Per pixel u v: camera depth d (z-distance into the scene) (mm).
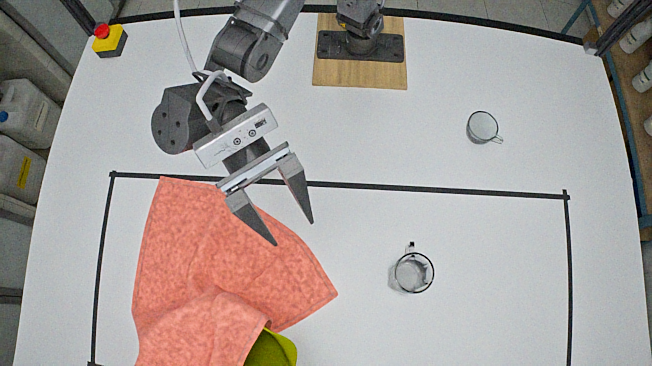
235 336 541
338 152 767
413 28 855
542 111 788
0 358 1165
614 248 691
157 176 763
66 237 729
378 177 751
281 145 467
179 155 775
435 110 790
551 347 641
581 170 745
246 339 549
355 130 780
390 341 661
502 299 675
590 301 662
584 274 679
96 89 835
